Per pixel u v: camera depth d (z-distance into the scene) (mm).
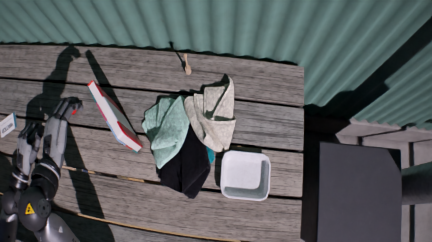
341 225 1027
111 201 883
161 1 767
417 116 1329
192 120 879
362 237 1016
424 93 1083
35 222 472
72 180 893
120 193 889
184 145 867
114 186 893
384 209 1037
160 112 910
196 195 877
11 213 728
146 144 922
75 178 895
